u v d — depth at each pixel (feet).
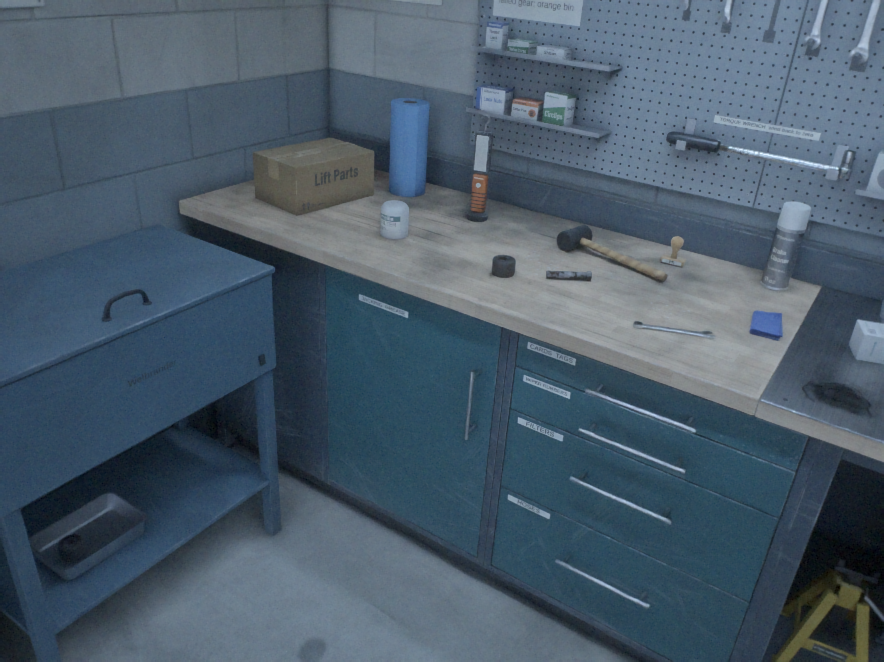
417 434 6.597
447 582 6.951
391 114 7.327
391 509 7.195
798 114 5.791
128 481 6.878
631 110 6.511
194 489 6.835
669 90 6.269
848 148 5.684
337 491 7.864
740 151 6.017
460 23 7.221
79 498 6.641
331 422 7.226
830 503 6.780
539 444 5.846
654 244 6.811
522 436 5.914
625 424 5.326
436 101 7.697
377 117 8.198
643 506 5.500
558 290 5.790
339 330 6.674
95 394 5.020
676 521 5.384
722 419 4.886
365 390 6.773
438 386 6.235
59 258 5.984
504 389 5.843
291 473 8.194
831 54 5.523
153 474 6.984
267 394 6.591
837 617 5.511
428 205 7.403
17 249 6.008
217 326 5.770
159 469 7.052
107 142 6.375
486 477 6.311
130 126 6.509
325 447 7.427
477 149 6.804
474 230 6.854
